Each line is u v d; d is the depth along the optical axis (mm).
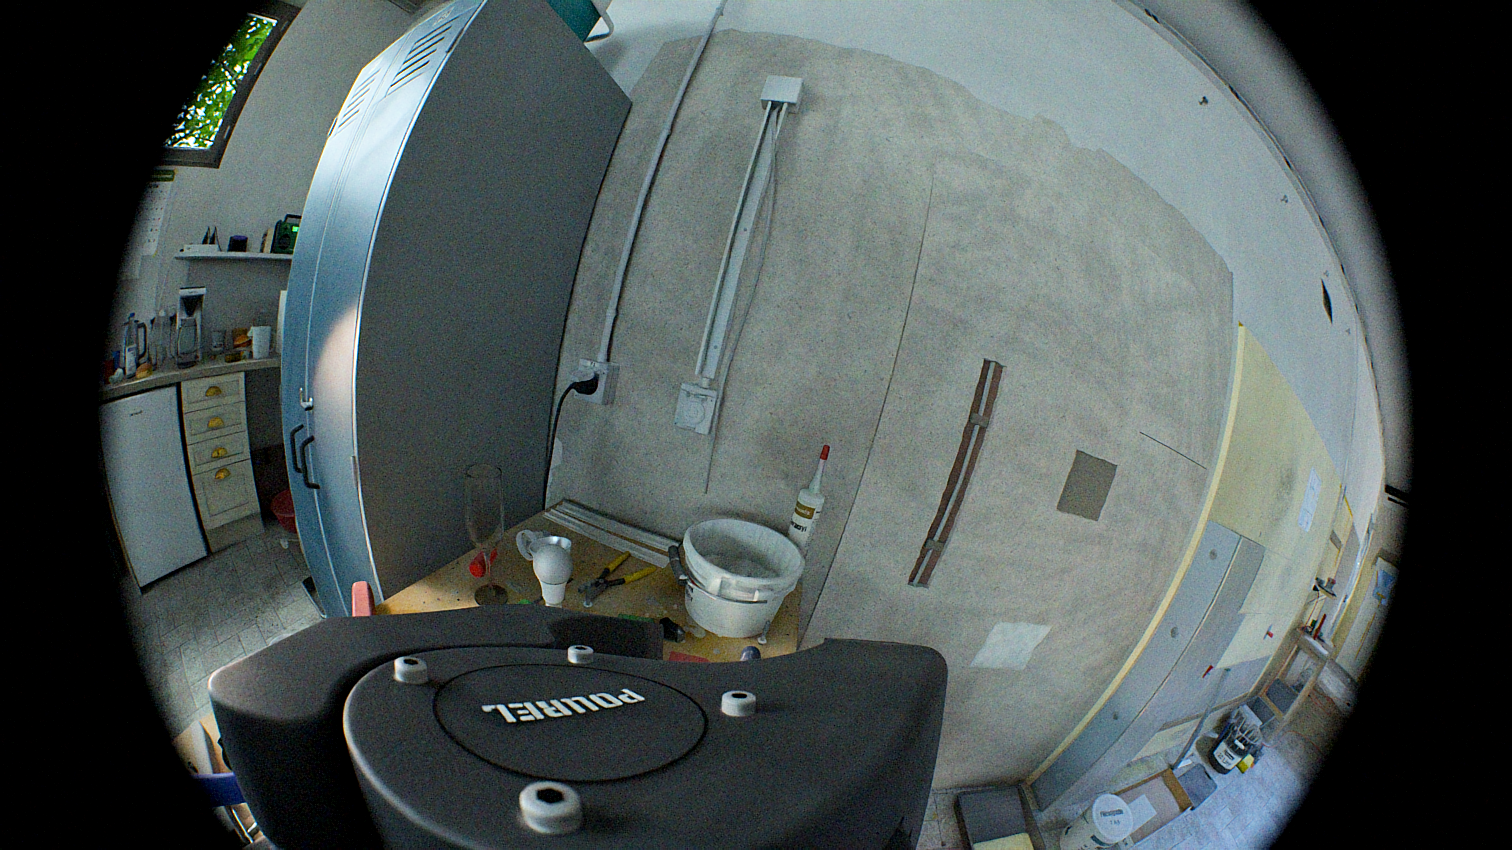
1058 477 664
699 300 740
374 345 337
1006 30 467
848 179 648
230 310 511
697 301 741
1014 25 453
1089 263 569
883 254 668
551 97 447
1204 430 552
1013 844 550
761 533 699
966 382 670
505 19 250
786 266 702
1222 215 406
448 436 527
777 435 763
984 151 581
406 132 249
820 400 738
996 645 748
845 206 661
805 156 651
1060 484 666
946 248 630
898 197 640
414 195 310
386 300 335
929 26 516
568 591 555
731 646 543
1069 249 575
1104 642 698
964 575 735
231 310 519
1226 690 566
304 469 356
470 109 316
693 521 825
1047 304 610
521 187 502
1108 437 626
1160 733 686
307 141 569
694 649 517
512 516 757
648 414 798
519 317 633
